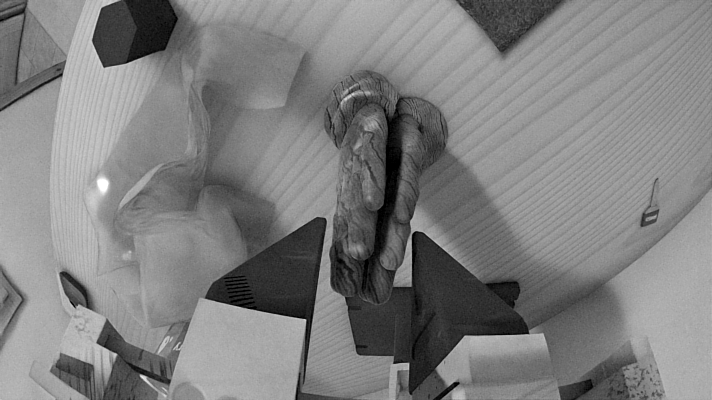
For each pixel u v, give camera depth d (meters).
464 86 0.199
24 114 0.681
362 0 0.174
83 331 0.051
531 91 0.193
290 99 0.218
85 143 0.255
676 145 0.184
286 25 0.187
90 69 0.205
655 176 0.207
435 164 0.236
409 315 0.310
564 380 0.262
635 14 0.135
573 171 0.222
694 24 0.111
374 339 0.358
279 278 0.082
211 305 0.058
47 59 1.007
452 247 0.279
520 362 0.058
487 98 0.202
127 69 0.207
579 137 0.205
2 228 0.490
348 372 0.437
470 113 0.210
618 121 0.189
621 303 0.260
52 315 0.551
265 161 0.249
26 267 0.534
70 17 0.883
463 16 0.172
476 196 0.247
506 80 0.192
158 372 0.054
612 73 0.169
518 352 0.060
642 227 0.241
